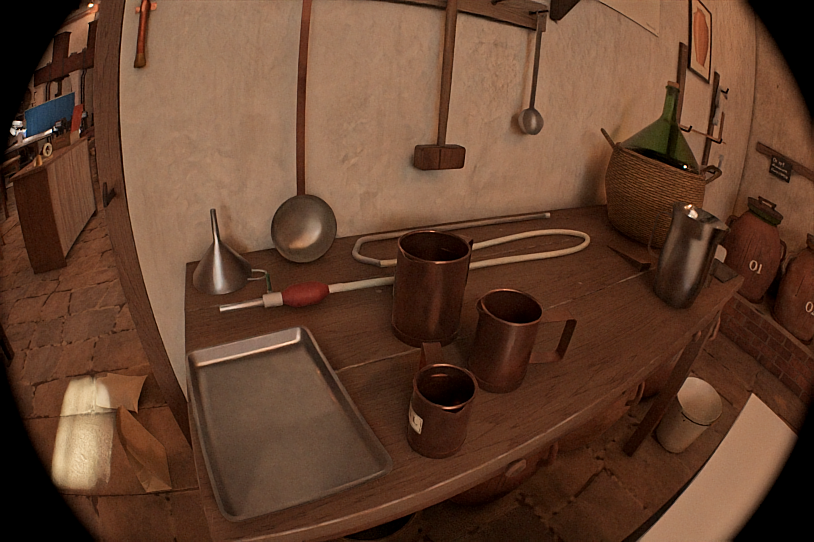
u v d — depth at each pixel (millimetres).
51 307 1638
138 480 946
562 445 1244
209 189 679
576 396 484
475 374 497
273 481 339
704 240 611
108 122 505
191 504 945
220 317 574
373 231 905
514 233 961
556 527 1011
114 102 495
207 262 631
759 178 2039
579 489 1150
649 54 1076
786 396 1367
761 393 1451
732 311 1922
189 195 663
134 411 1225
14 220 2764
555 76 938
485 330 466
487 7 734
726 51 1386
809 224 1620
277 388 460
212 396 428
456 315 558
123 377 1289
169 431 1195
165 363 779
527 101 935
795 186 1702
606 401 501
